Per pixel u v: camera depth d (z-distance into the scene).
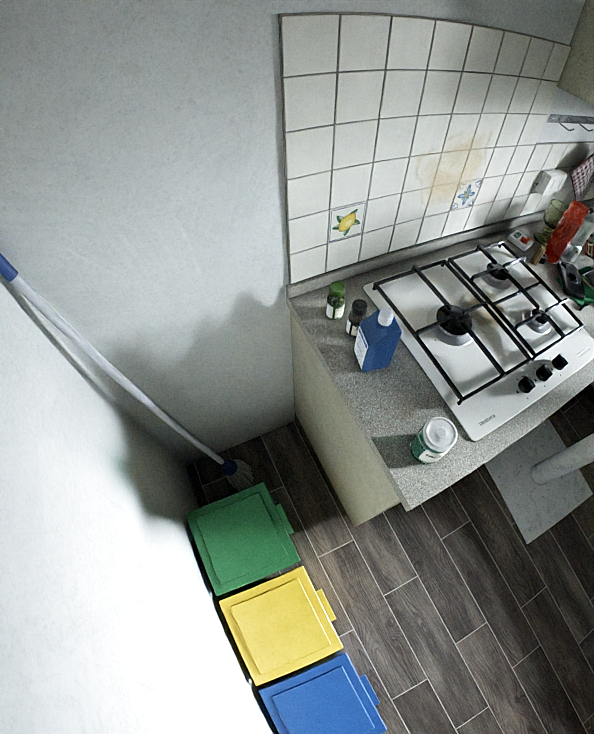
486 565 1.302
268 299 0.911
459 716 0.965
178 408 1.146
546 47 0.534
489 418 0.727
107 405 0.868
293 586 0.976
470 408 0.742
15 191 0.416
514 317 0.880
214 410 1.267
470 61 0.530
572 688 0.950
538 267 1.001
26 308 0.572
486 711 0.961
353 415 0.774
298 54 0.436
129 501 0.743
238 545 1.045
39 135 0.374
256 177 0.611
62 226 0.505
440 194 0.836
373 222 0.828
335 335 0.857
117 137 0.439
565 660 1.025
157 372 0.946
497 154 0.785
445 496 1.482
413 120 0.617
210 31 0.370
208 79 0.427
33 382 0.522
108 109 0.399
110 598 0.461
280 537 1.066
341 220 0.780
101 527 0.556
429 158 0.719
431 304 0.902
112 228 0.558
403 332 0.854
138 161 0.486
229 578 0.988
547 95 0.658
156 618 0.569
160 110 0.436
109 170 0.474
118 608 0.467
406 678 1.076
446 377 0.758
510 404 0.744
